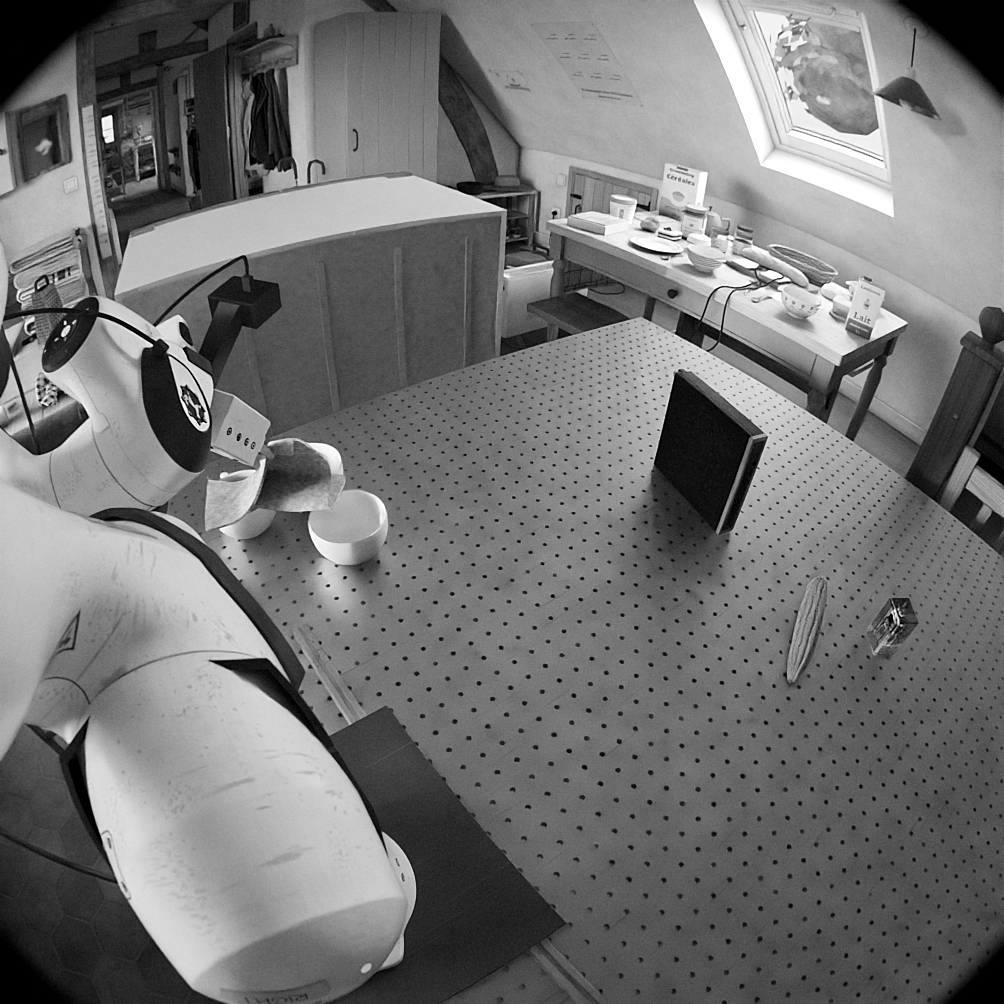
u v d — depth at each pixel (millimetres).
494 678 659
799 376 2415
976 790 514
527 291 2692
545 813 542
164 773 153
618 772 586
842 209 2131
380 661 667
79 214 2298
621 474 940
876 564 811
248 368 1227
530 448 973
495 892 456
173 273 989
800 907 448
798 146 2131
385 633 696
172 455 367
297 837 155
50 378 333
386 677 652
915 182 1575
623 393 1118
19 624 110
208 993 124
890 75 1169
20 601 112
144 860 135
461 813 514
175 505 839
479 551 801
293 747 187
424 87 2705
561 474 927
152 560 200
